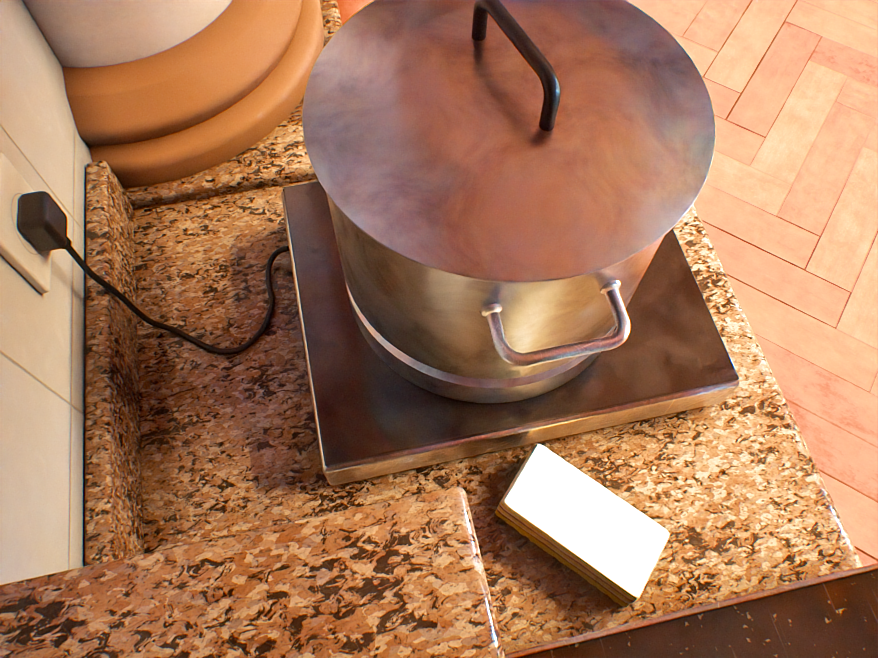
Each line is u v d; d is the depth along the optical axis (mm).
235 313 759
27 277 563
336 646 359
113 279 702
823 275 1836
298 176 830
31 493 511
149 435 698
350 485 677
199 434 698
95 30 705
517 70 467
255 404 713
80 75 740
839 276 1836
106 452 608
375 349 646
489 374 573
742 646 529
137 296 768
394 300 514
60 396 589
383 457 627
